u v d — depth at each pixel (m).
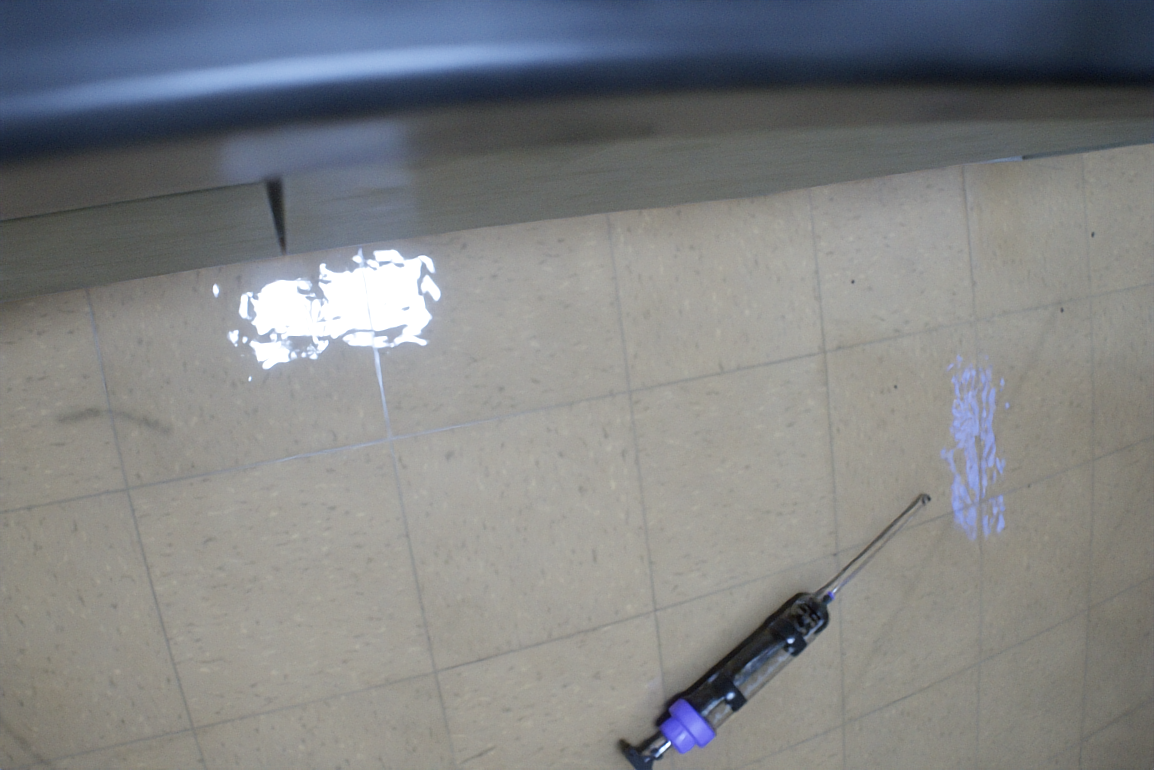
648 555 1.069
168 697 0.873
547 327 0.990
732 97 0.051
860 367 1.159
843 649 1.207
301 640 0.923
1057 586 1.378
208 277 0.850
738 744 1.157
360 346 0.915
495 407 0.977
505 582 1.004
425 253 0.930
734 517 1.110
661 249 1.031
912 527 1.228
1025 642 1.364
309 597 0.922
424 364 0.943
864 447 1.177
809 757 1.210
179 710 0.878
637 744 1.096
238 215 0.286
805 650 1.180
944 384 1.221
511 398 0.983
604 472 1.035
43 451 0.804
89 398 0.817
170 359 0.844
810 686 1.192
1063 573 1.381
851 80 0.051
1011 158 1.077
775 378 1.109
